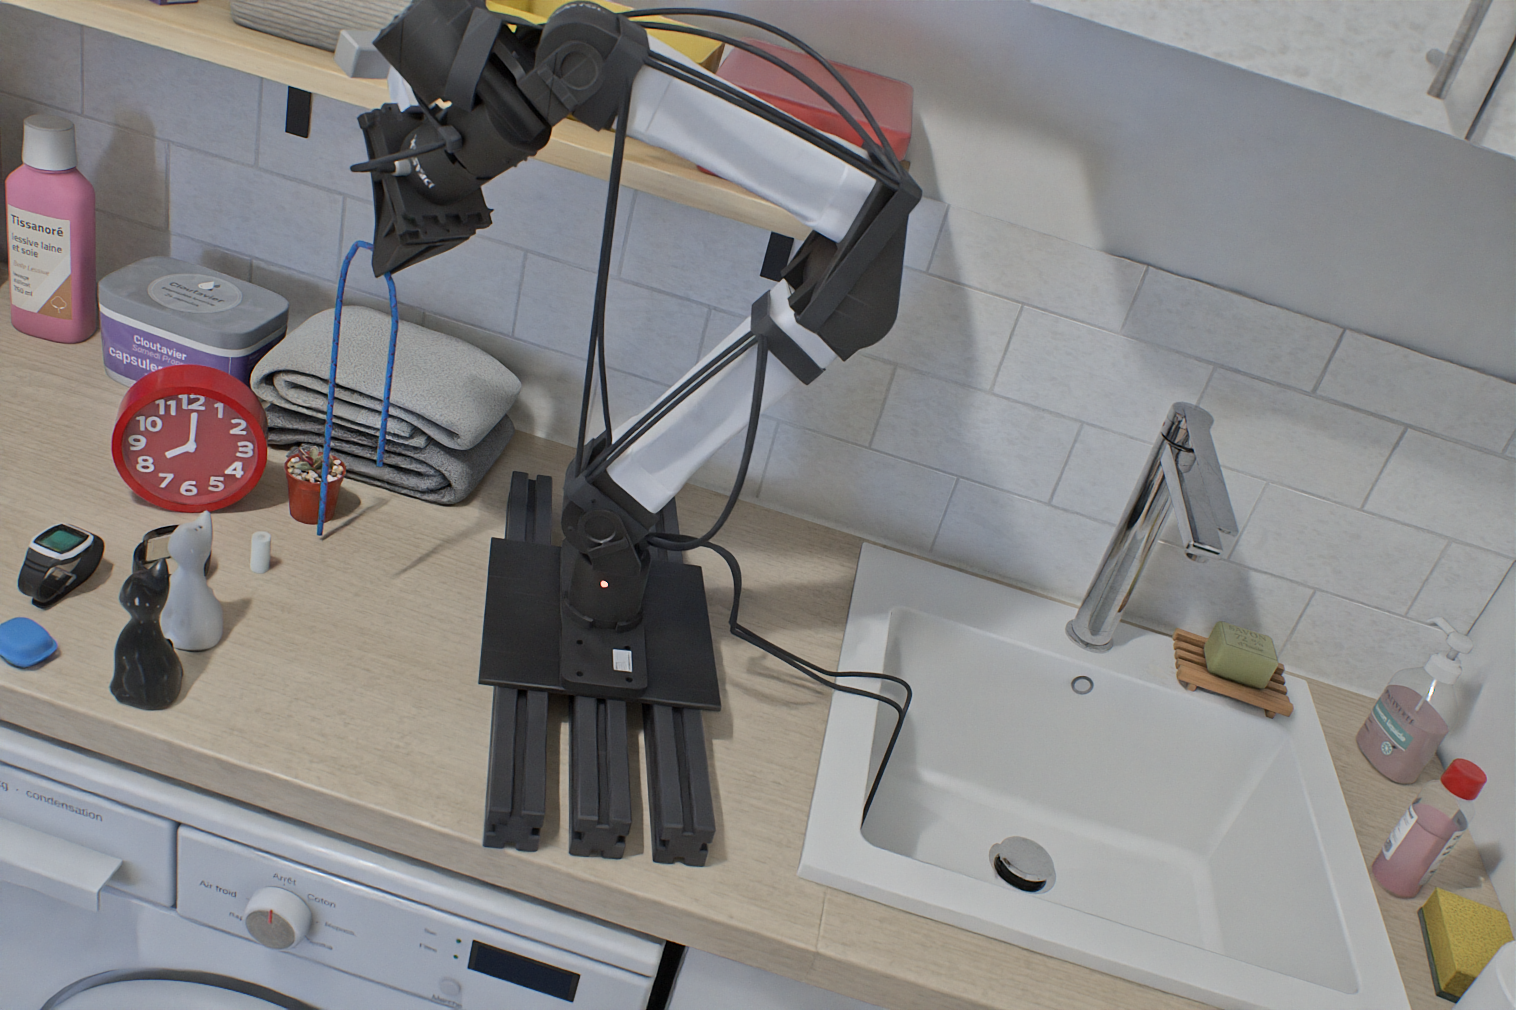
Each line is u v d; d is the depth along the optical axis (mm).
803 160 893
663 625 1129
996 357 1309
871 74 1170
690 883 954
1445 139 1148
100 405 1275
